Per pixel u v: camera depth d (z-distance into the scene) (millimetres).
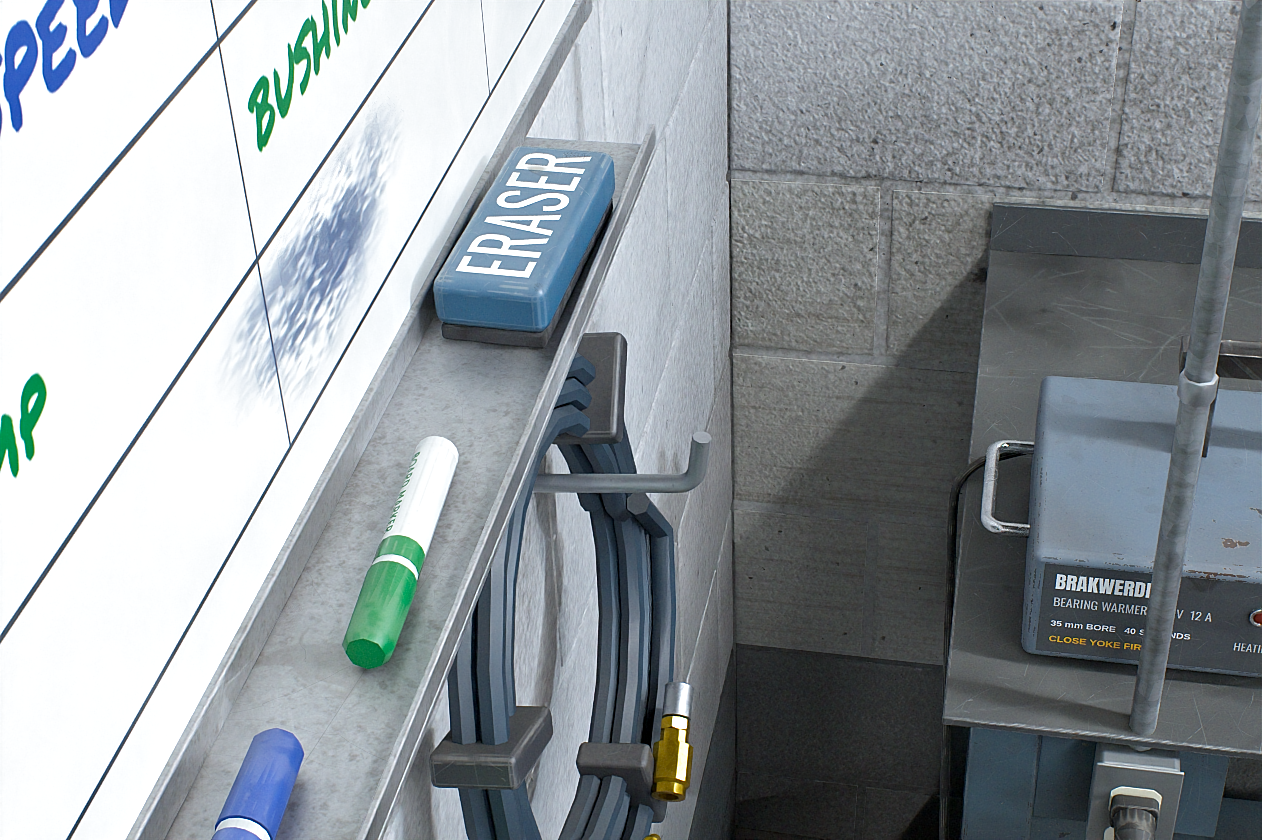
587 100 1221
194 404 626
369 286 789
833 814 2347
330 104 726
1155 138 1749
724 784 2236
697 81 1630
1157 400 1453
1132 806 1320
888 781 2295
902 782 2291
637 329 1456
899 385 1962
